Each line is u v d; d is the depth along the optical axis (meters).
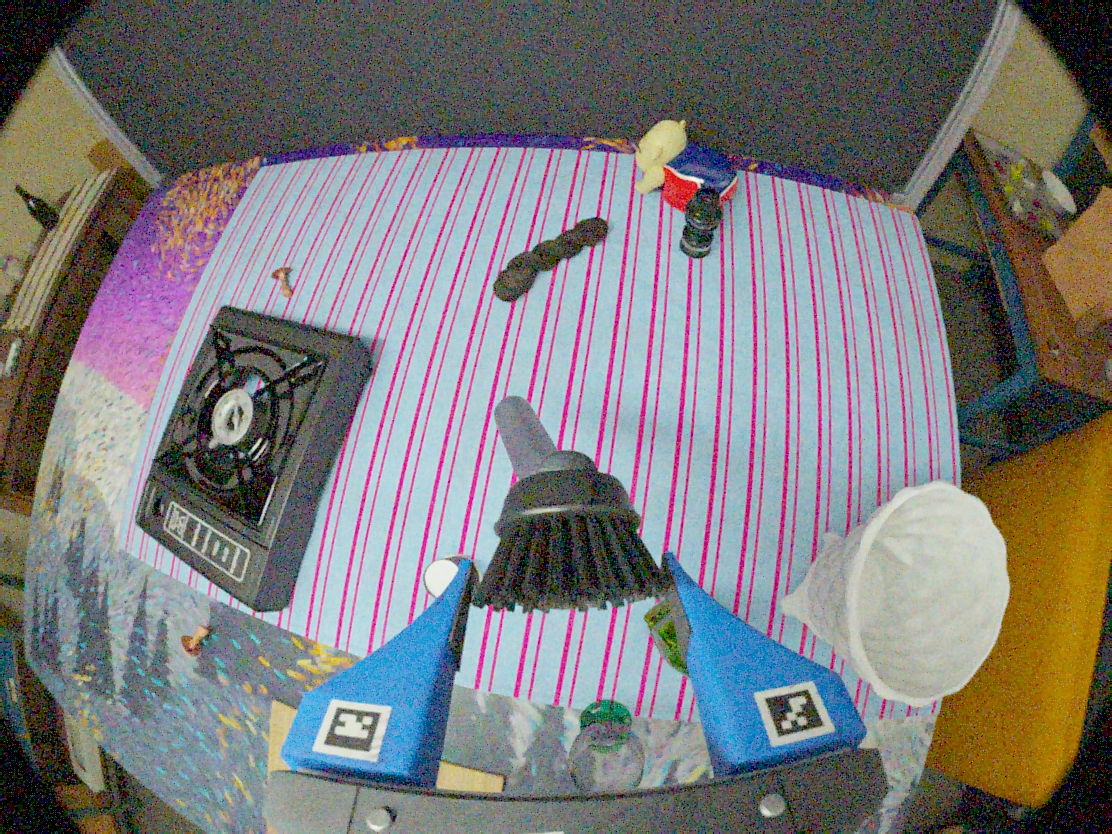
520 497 0.172
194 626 0.560
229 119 0.738
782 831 0.069
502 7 0.526
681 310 0.641
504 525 0.173
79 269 1.107
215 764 0.490
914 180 0.626
